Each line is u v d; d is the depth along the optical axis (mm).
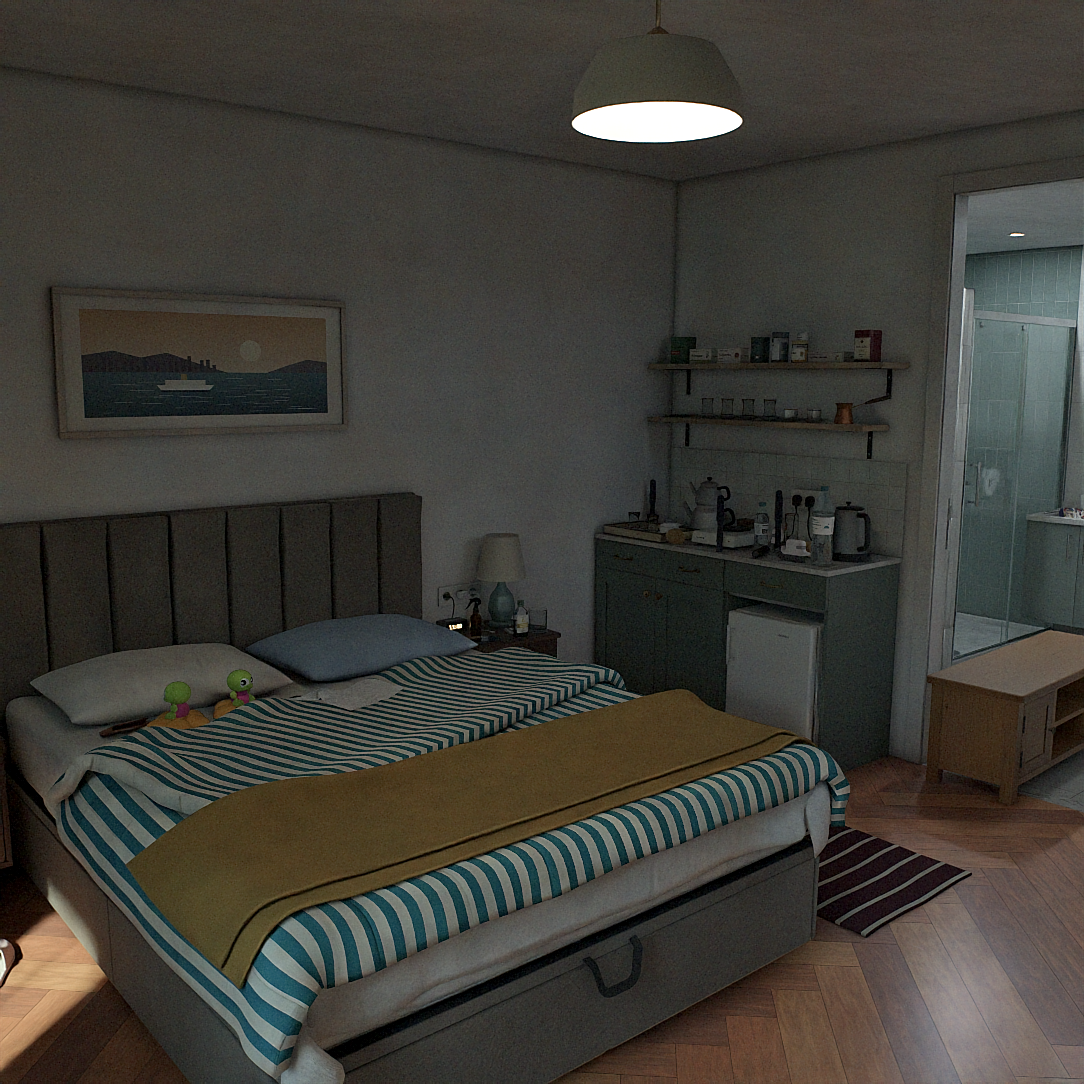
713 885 2755
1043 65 3268
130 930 2601
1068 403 6407
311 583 4155
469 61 3297
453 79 3497
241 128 3843
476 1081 2256
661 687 4973
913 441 4444
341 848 2279
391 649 3797
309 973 1897
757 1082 2473
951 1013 2743
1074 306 6342
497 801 2541
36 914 3230
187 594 3840
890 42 3072
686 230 5280
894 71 3362
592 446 5143
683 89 1958
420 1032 2143
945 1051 2585
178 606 3822
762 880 2837
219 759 2775
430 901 2087
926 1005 2780
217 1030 2209
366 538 4296
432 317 4470
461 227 4507
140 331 3687
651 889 2548
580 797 2536
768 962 2902
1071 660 4524
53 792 2714
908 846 3747
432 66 3350
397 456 4443
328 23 2939
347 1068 2037
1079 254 6289
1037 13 2804
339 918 1990
